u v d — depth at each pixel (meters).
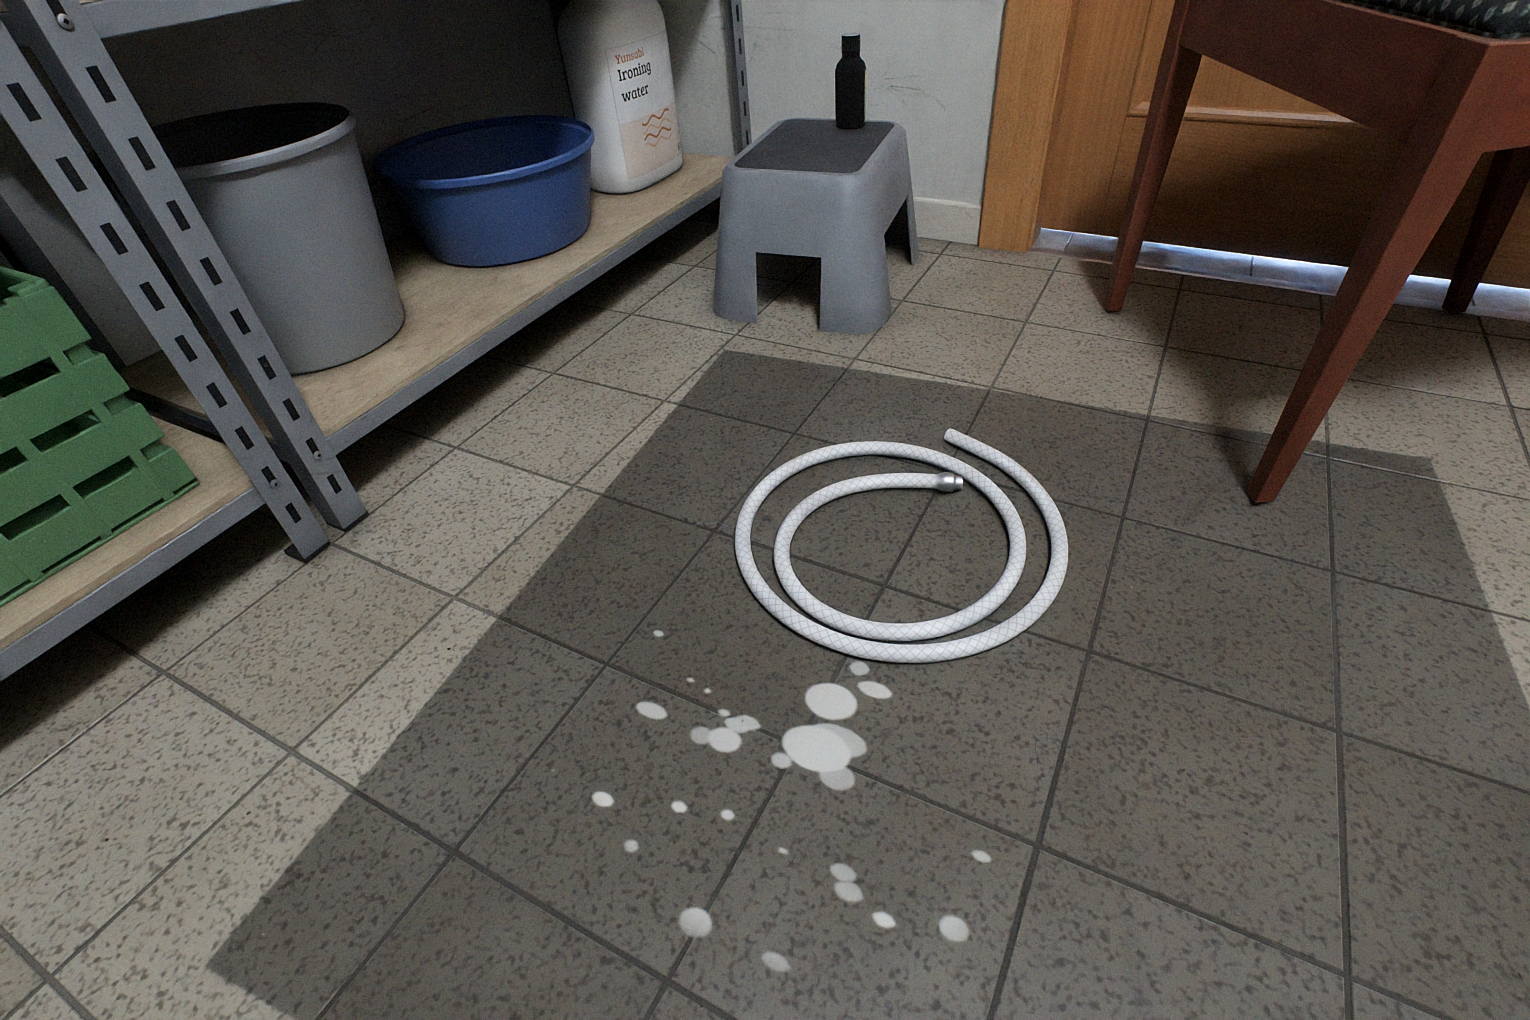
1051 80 1.143
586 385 1.077
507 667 0.707
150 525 0.707
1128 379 1.006
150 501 0.714
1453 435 0.876
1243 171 1.176
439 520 0.873
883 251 1.119
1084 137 1.250
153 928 0.545
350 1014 0.496
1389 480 0.825
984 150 1.263
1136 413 0.947
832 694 0.662
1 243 0.812
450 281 1.090
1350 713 0.615
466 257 1.104
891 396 1.008
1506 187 0.955
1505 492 0.799
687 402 1.027
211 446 0.803
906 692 0.659
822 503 0.841
